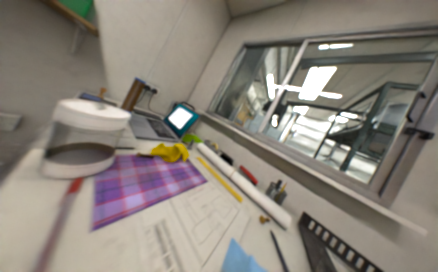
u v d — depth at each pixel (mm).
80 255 120
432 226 306
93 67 610
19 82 463
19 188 142
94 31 461
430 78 382
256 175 621
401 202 345
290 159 490
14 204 128
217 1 1004
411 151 359
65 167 174
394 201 353
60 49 507
